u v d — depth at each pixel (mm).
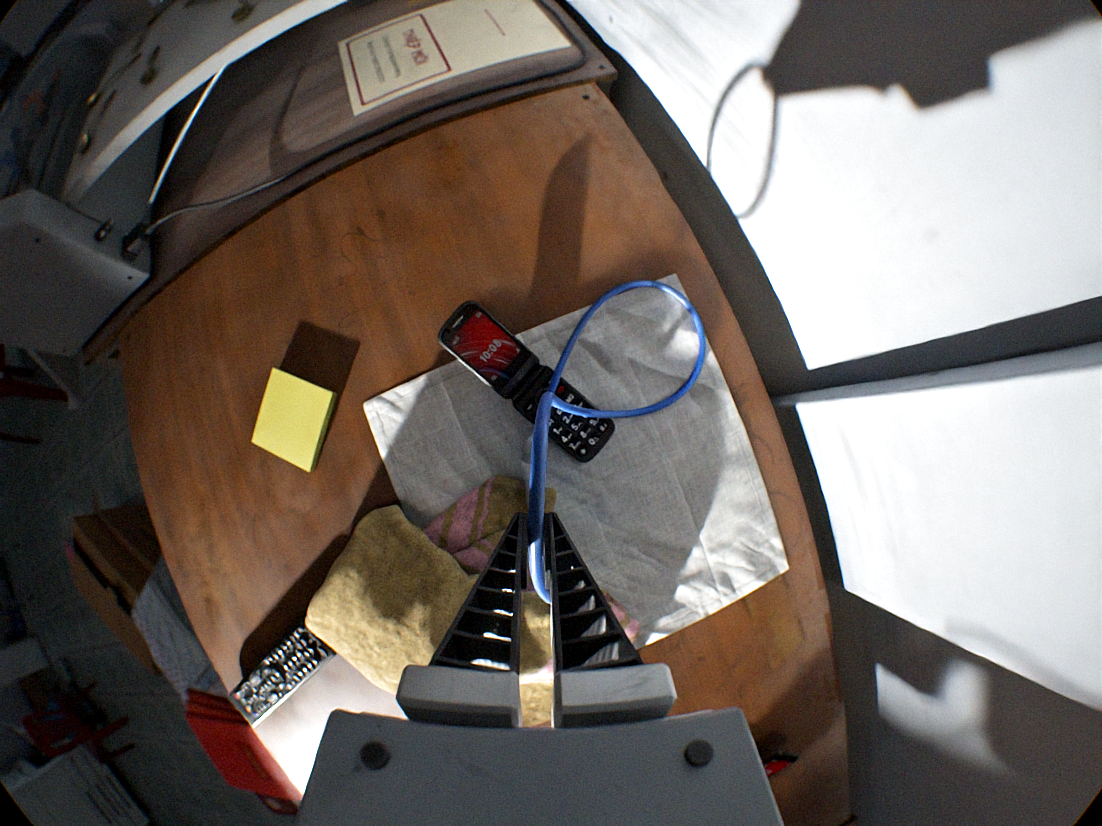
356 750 53
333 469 312
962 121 101
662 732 61
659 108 373
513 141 339
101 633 915
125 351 311
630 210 336
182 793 844
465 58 369
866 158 179
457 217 331
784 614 313
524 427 319
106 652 907
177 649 448
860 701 363
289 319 321
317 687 294
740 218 350
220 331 318
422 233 329
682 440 321
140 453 304
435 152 336
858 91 154
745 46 213
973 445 148
